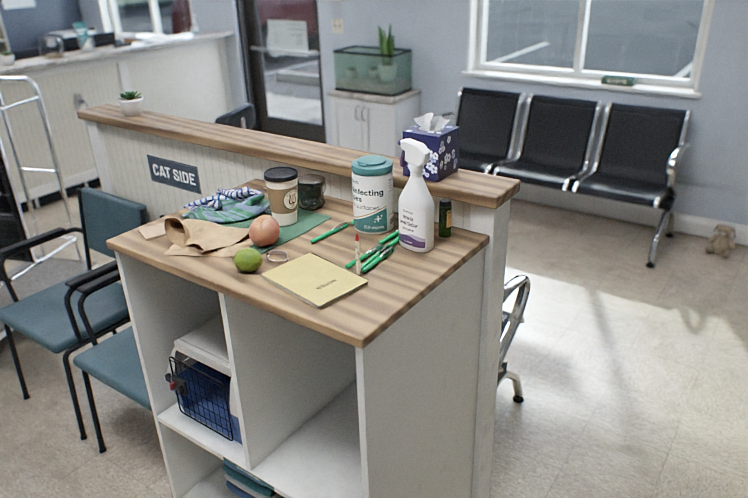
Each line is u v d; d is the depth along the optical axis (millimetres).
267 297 1380
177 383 1820
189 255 1581
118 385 2109
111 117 2421
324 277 1429
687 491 2192
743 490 2188
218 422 1863
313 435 1840
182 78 5591
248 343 1588
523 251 3903
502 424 2524
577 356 2914
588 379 2761
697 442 2401
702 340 2996
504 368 2344
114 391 2794
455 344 1639
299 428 1869
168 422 1911
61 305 2587
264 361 1658
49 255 3328
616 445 2400
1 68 4288
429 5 4528
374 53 4960
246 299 1399
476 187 1613
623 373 2791
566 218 4336
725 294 3366
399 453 1512
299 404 1839
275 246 1606
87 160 5031
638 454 2355
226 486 2154
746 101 3598
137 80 5230
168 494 2256
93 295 2653
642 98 3920
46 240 2693
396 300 1350
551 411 2584
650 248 3661
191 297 1943
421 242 1536
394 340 1354
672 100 3824
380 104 4665
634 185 3720
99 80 4956
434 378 1579
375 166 1586
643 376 2768
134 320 1786
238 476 2049
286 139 2068
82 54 4752
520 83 4349
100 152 2602
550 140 4160
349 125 4925
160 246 1635
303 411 1865
